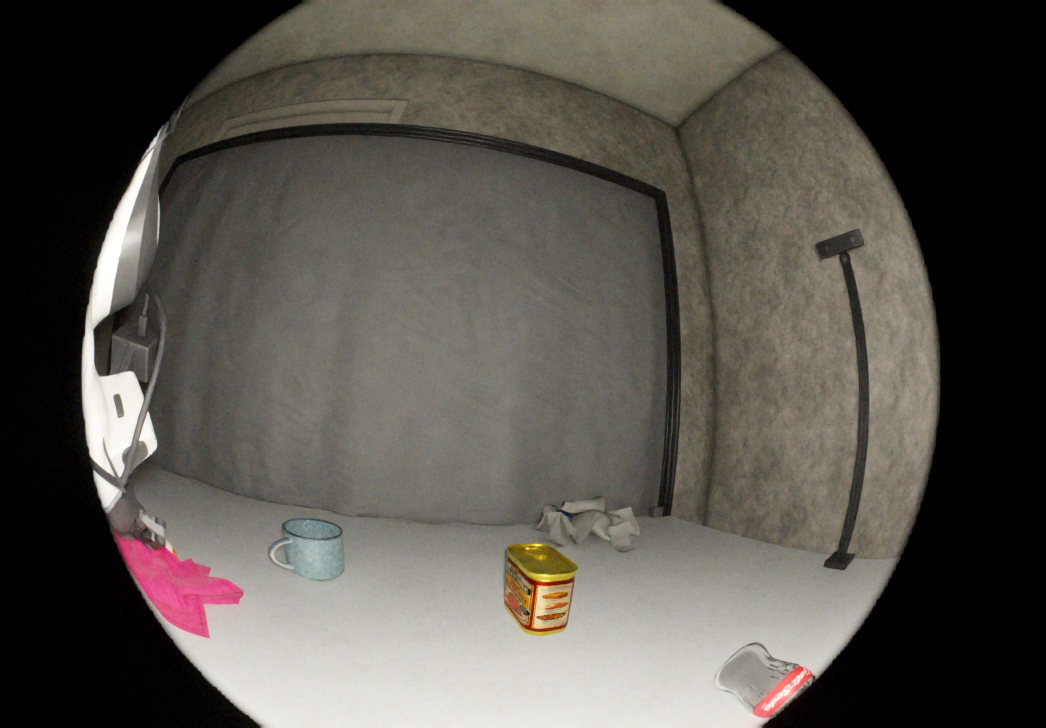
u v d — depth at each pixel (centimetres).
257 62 60.1
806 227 66.9
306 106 77.7
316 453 69.5
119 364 13.1
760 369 88.3
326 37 66.0
